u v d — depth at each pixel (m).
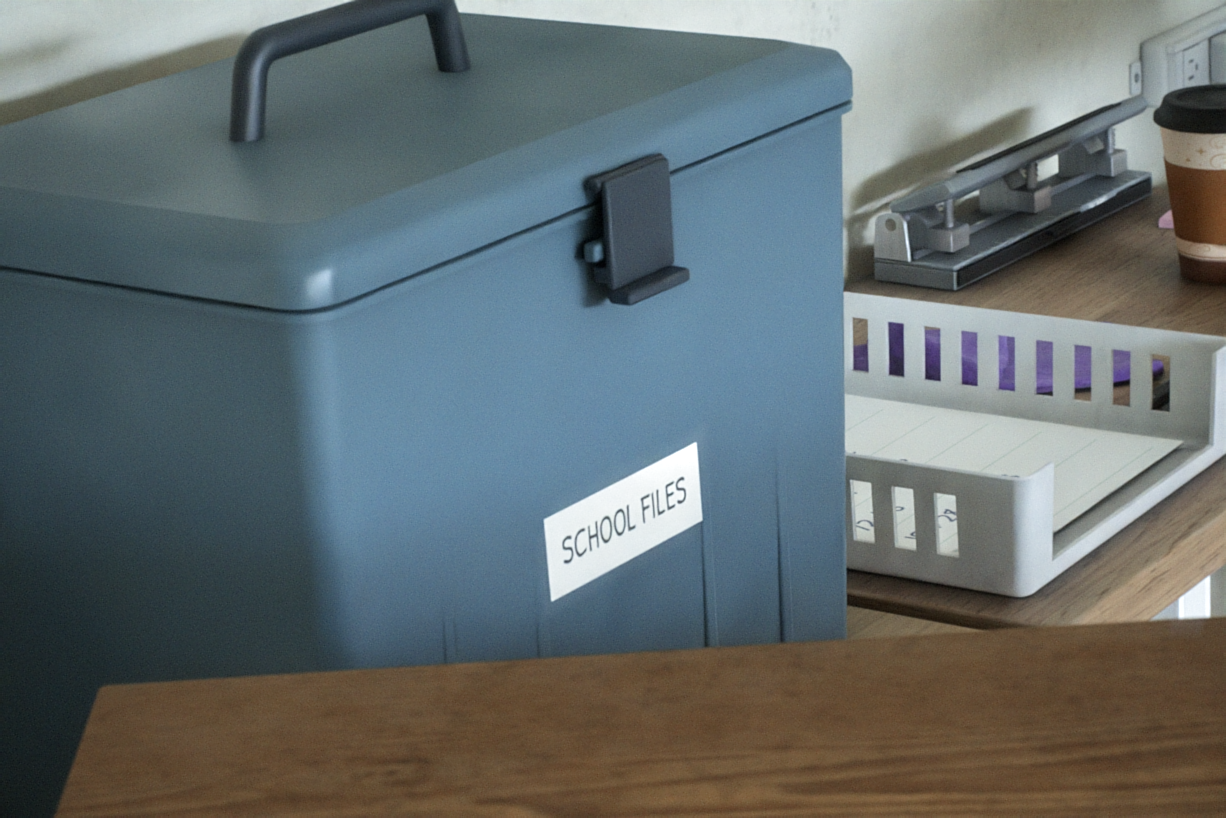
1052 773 0.944
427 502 1.330
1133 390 1.893
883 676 1.018
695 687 1.019
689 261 1.453
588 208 1.379
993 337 1.936
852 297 1.982
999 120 2.418
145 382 1.320
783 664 1.032
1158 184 2.646
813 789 0.944
